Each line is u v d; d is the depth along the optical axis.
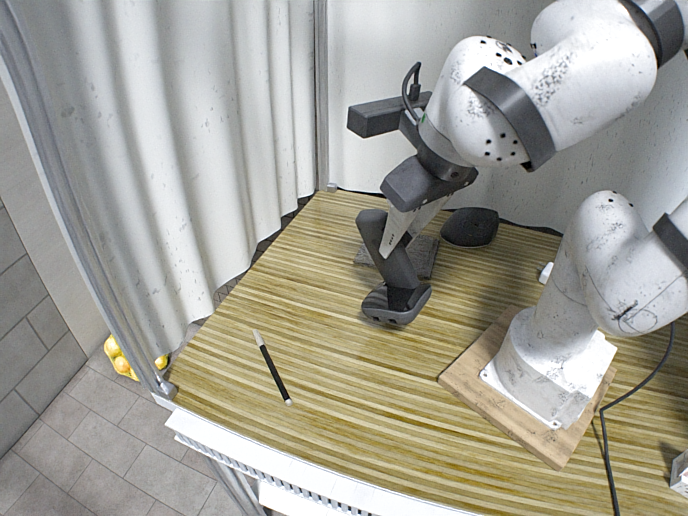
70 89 0.312
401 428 0.475
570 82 0.225
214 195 0.591
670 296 0.237
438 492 0.408
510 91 0.243
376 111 0.382
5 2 0.210
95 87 0.332
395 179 0.387
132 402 1.317
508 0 0.582
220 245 0.642
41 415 1.220
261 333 0.596
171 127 0.449
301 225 0.826
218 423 0.474
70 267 1.295
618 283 0.263
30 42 0.229
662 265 0.232
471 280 0.696
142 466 1.126
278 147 0.760
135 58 0.369
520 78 0.241
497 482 0.413
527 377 0.449
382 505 0.400
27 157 1.017
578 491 0.392
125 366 1.375
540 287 0.681
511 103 0.243
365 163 0.895
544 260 0.743
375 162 0.889
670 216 0.228
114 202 0.405
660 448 0.421
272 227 0.794
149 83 0.395
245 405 0.497
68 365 1.345
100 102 0.343
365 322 0.617
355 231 0.810
